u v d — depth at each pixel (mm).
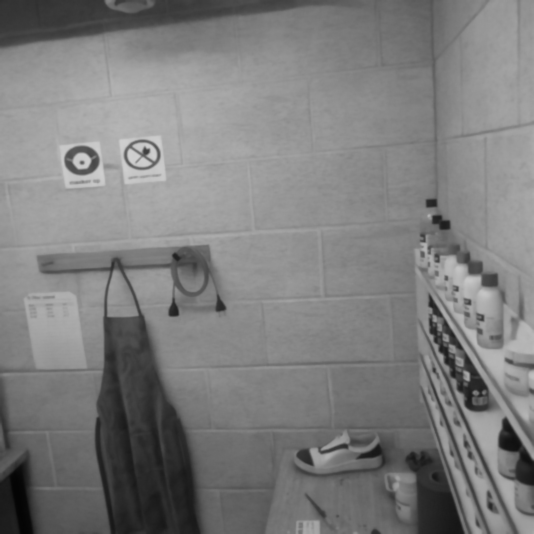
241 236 1843
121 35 1778
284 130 1756
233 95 1760
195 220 1857
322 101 1721
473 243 1273
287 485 1717
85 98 1836
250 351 1917
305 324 1867
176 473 1971
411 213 1744
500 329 914
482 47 1080
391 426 1889
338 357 1871
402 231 1759
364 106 1705
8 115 1889
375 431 1902
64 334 2011
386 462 1797
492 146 1048
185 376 1972
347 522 1518
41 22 1814
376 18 1654
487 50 1045
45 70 1839
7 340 2057
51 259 1948
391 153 1719
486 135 1102
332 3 1663
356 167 1743
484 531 892
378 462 1760
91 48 1801
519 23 862
